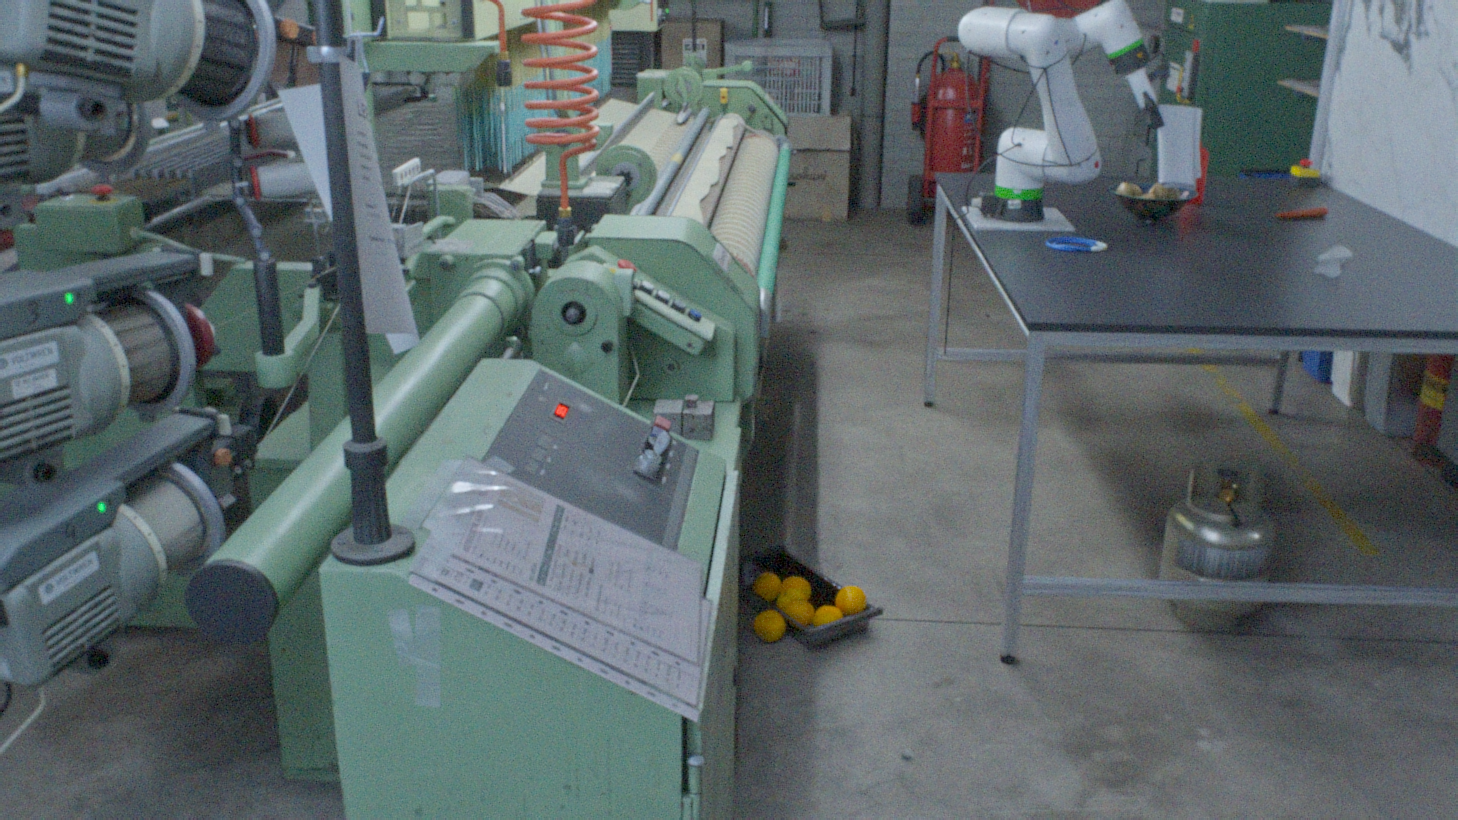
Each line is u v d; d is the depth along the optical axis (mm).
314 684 2558
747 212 3760
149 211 3045
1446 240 3695
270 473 2413
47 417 1638
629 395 2533
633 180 3171
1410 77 3926
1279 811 2671
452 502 1423
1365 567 3698
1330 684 3122
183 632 3294
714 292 2700
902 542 3816
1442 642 3311
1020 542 3092
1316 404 4963
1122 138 8208
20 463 1659
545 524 1481
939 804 2680
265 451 2426
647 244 2675
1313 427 4734
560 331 2445
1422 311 3013
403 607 1275
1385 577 3642
